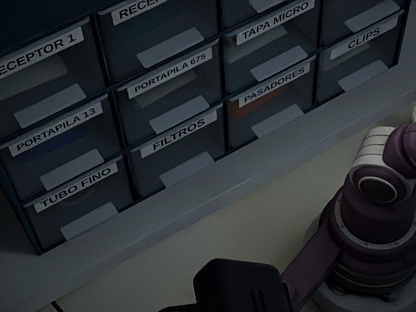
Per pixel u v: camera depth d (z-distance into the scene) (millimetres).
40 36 492
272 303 629
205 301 623
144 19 580
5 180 570
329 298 1048
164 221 672
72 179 611
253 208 1184
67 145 622
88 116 569
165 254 1150
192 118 641
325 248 1000
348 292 1049
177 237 1164
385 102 728
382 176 875
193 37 556
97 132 590
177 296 1113
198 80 655
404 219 937
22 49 493
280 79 665
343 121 719
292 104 703
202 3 580
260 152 706
